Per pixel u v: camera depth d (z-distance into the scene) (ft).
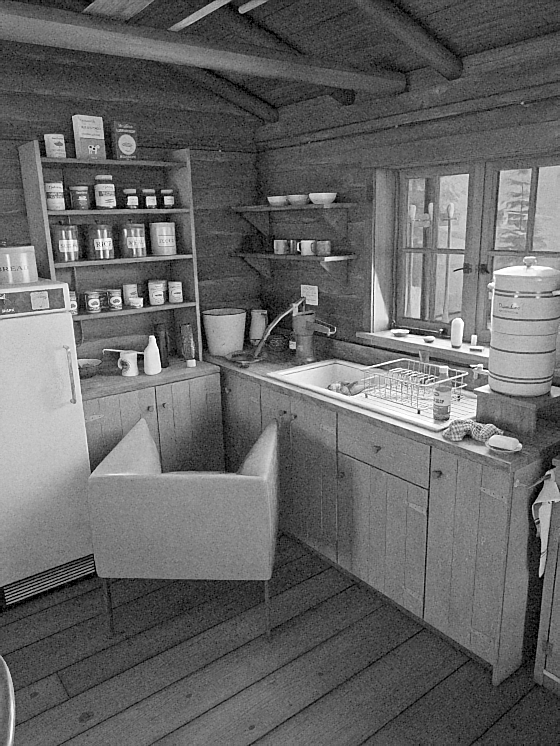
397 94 8.813
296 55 7.504
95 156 9.253
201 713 6.581
